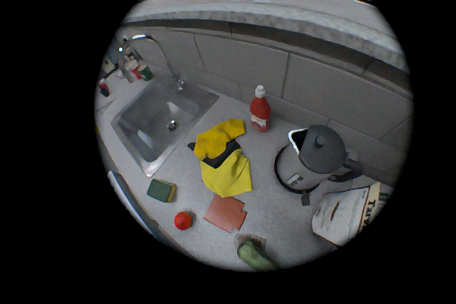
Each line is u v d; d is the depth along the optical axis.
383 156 0.416
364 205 0.191
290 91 0.450
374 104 0.307
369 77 0.270
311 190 0.378
